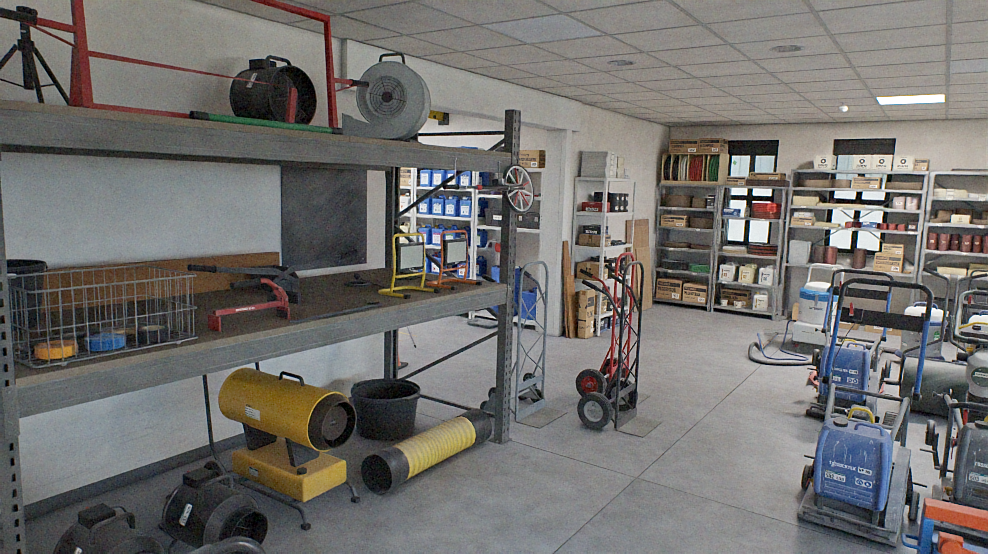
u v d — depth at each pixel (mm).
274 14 3908
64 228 3223
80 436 3385
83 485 3422
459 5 3574
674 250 10088
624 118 8558
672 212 10051
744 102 7076
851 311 3711
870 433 3194
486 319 8353
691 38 4175
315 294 3609
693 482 3868
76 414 3358
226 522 2757
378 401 4261
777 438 4606
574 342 7264
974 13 3416
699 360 6661
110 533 2519
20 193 3055
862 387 4807
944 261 8124
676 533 3287
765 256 8862
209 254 3880
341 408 3320
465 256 4118
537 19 3834
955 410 3577
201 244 3831
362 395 4620
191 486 2906
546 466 4025
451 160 3618
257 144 2596
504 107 6152
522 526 3308
